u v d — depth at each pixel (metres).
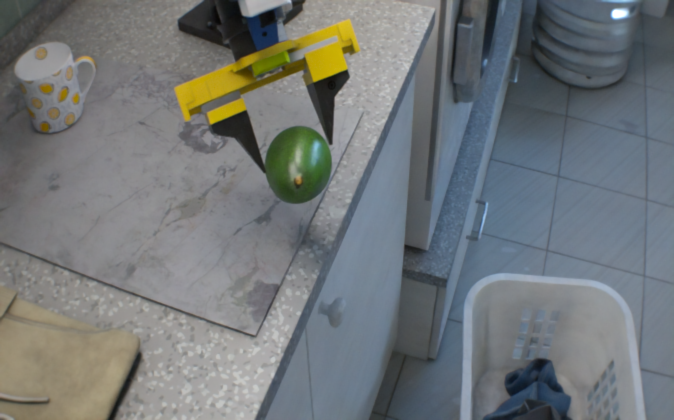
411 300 1.561
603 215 1.998
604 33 2.224
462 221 1.584
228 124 0.655
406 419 1.584
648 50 2.602
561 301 1.519
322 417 1.000
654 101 2.374
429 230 1.466
